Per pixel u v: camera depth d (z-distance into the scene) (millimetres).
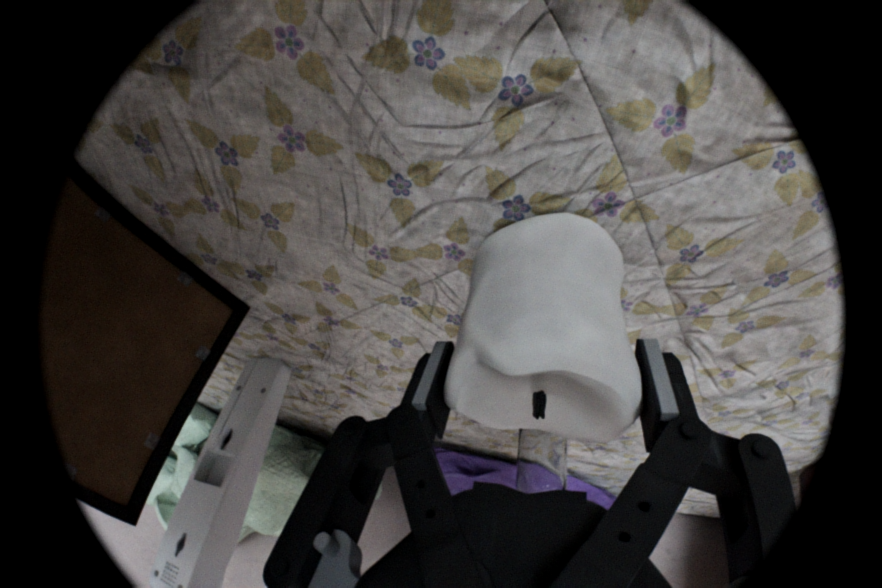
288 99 123
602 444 337
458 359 125
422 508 90
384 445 122
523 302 118
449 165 135
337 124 128
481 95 112
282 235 182
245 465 260
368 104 120
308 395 373
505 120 119
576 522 83
